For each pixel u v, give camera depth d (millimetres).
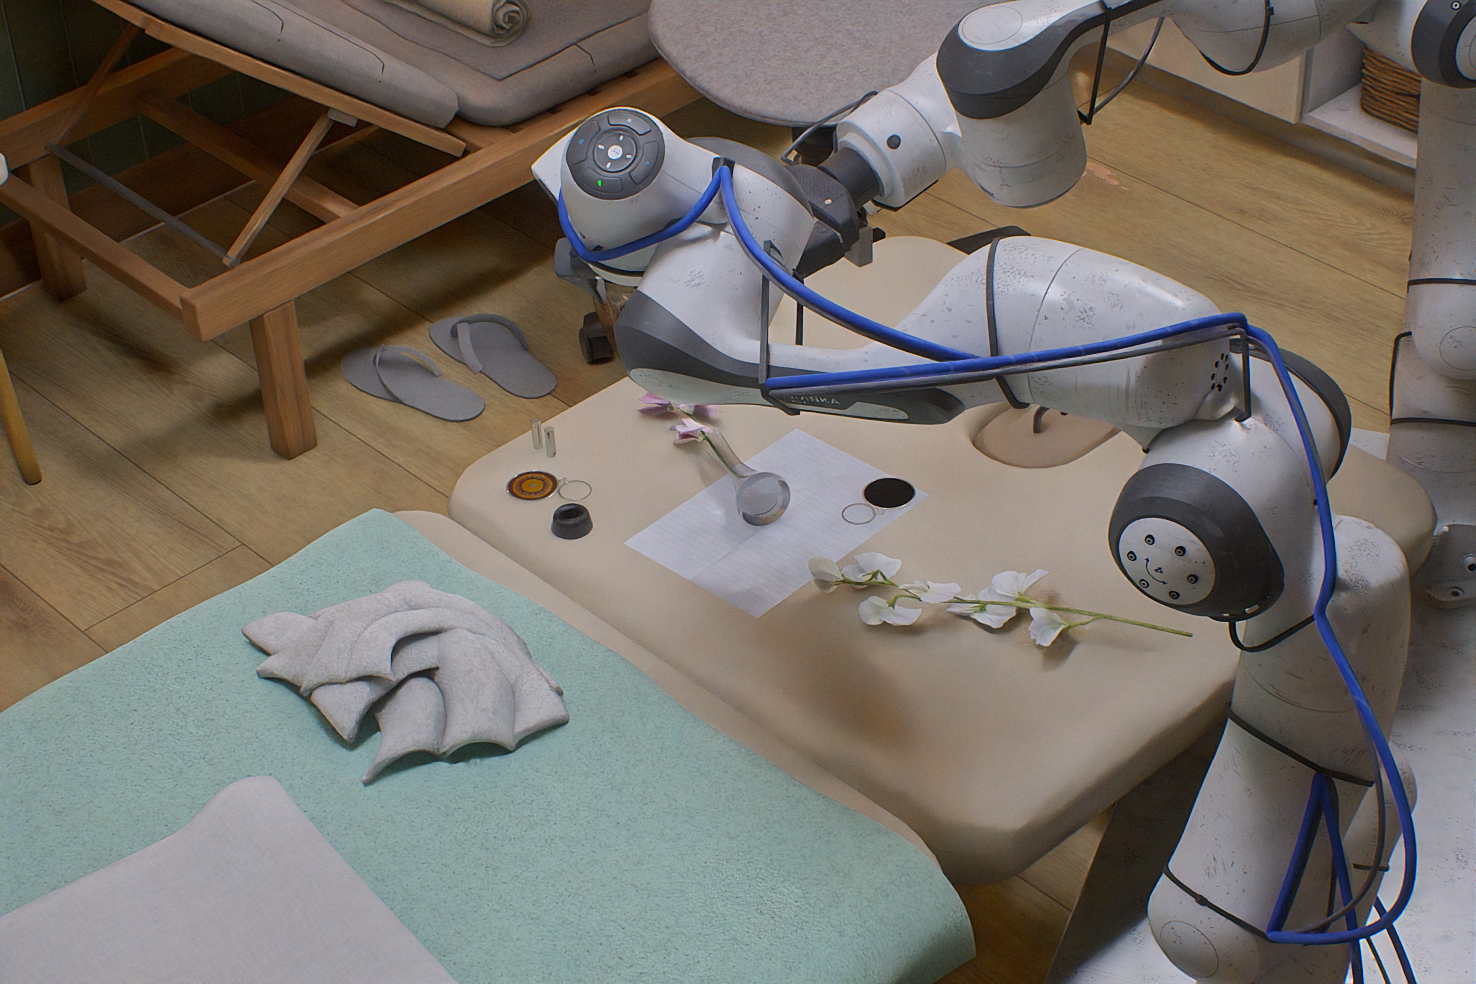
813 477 2610
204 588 3514
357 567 2526
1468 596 2719
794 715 2349
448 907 2176
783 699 2364
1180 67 4278
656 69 3933
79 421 3825
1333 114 4147
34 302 4077
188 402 3849
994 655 2394
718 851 2212
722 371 1888
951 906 2174
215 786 2300
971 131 2225
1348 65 4172
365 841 2239
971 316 1812
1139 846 2478
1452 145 2458
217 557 3564
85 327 4015
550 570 2533
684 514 2573
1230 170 4218
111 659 2439
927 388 1831
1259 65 2284
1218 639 2398
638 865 2204
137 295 4078
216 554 3569
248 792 2244
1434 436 2647
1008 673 2374
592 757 2308
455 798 2275
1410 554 2526
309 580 2514
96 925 2164
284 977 2110
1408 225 4071
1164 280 1791
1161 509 1747
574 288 4036
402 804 2272
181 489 3686
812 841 2215
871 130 2273
